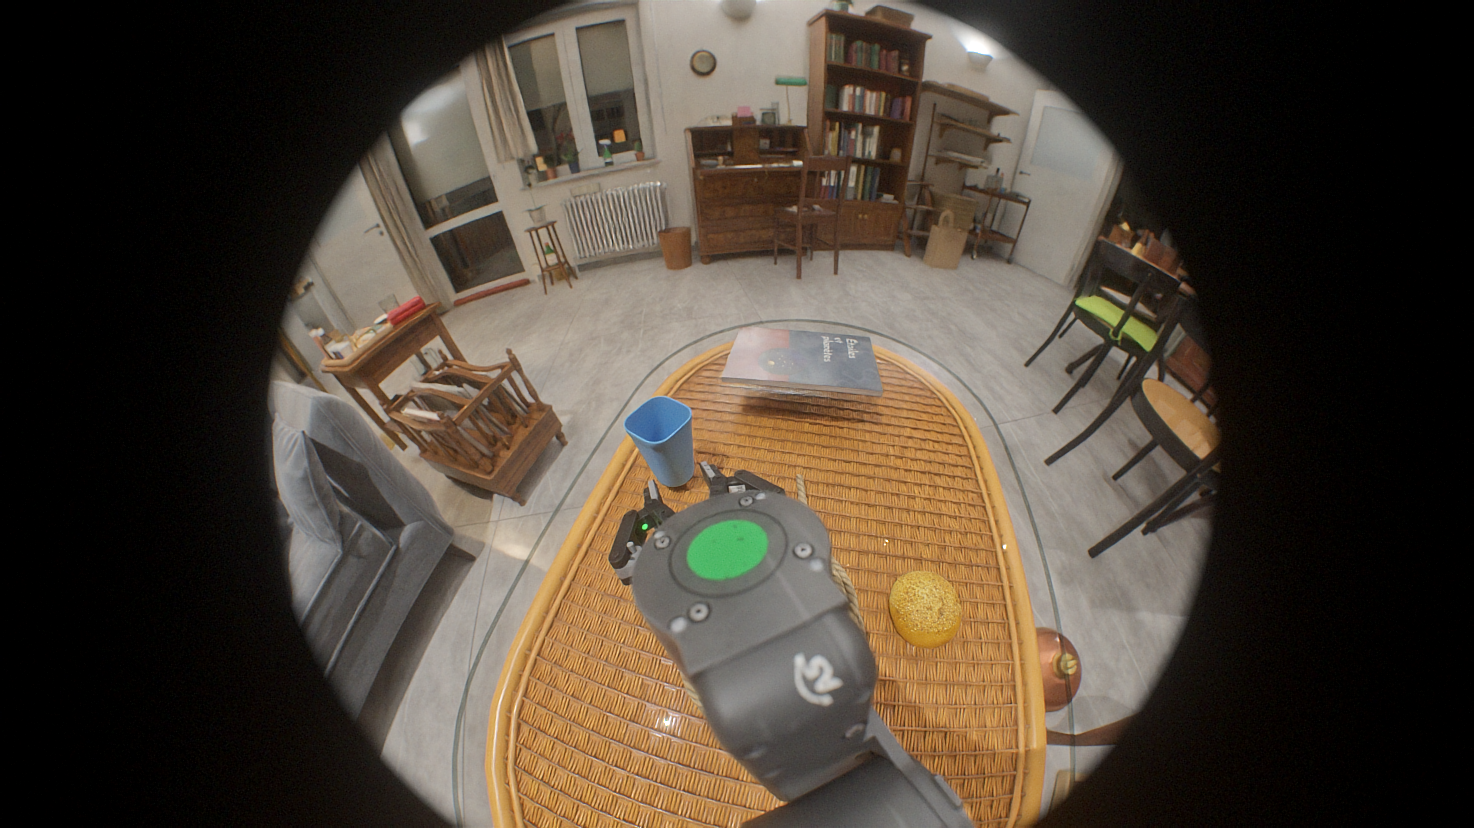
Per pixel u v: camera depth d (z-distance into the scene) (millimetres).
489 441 872
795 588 69
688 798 189
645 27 1324
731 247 2425
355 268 1738
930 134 2126
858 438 446
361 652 423
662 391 530
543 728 220
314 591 342
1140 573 647
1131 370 939
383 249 1763
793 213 1919
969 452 422
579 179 2095
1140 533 738
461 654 631
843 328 1658
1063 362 1471
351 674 385
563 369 1504
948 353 1489
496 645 660
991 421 1147
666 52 1504
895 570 321
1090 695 475
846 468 415
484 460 788
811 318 1743
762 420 485
